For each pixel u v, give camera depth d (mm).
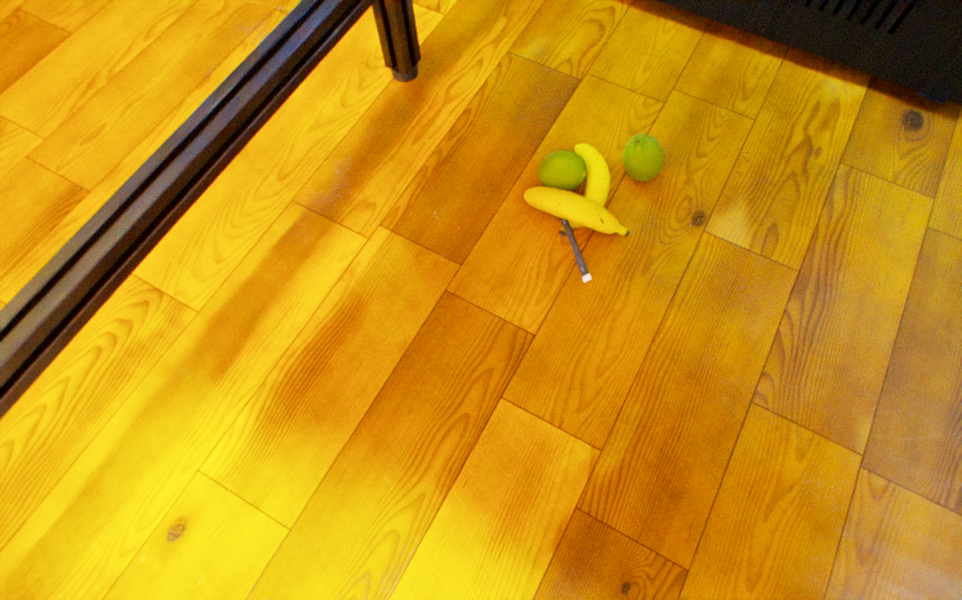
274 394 710
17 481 668
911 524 642
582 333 742
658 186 838
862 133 876
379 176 849
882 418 692
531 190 799
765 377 715
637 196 831
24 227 816
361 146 873
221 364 727
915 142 868
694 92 914
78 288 531
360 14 730
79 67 947
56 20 994
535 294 766
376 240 803
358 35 973
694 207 822
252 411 701
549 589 617
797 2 852
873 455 674
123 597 616
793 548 632
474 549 634
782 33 901
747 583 618
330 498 658
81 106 911
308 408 702
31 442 687
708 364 723
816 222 810
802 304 757
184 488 664
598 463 672
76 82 933
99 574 626
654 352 730
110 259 549
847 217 813
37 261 792
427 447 682
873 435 684
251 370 723
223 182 846
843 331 740
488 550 634
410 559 630
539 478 666
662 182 841
